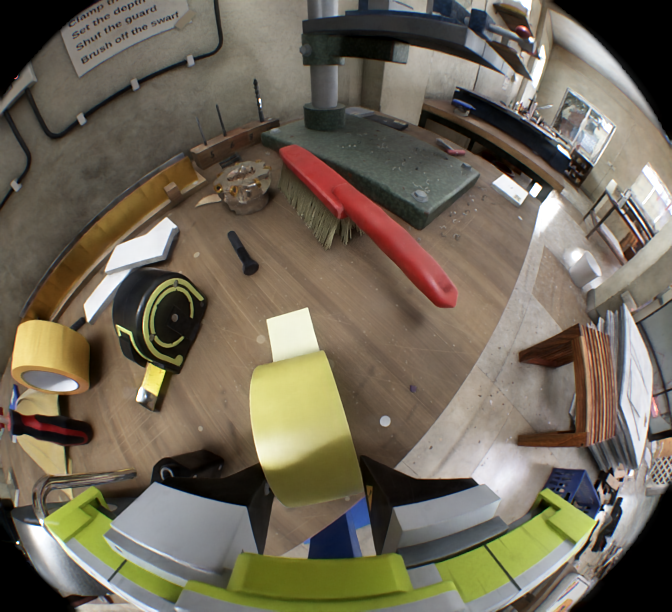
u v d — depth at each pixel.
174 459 0.107
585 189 2.232
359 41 0.148
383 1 0.066
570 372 0.868
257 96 0.294
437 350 0.188
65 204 0.201
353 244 0.241
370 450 0.155
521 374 0.906
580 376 0.487
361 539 0.630
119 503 0.096
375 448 0.155
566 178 2.394
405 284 0.218
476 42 0.060
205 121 0.319
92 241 0.217
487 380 0.912
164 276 0.144
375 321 0.202
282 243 0.243
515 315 1.057
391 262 0.230
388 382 0.178
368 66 0.390
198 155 0.305
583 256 1.024
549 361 0.895
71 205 0.214
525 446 0.682
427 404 0.168
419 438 0.156
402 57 0.154
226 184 0.226
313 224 0.247
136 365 0.183
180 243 0.252
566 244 1.379
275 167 0.320
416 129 0.420
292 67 0.319
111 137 0.199
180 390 0.175
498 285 0.218
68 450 0.126
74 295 0.221
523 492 0.616
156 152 0.296
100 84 0.102
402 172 0.258
